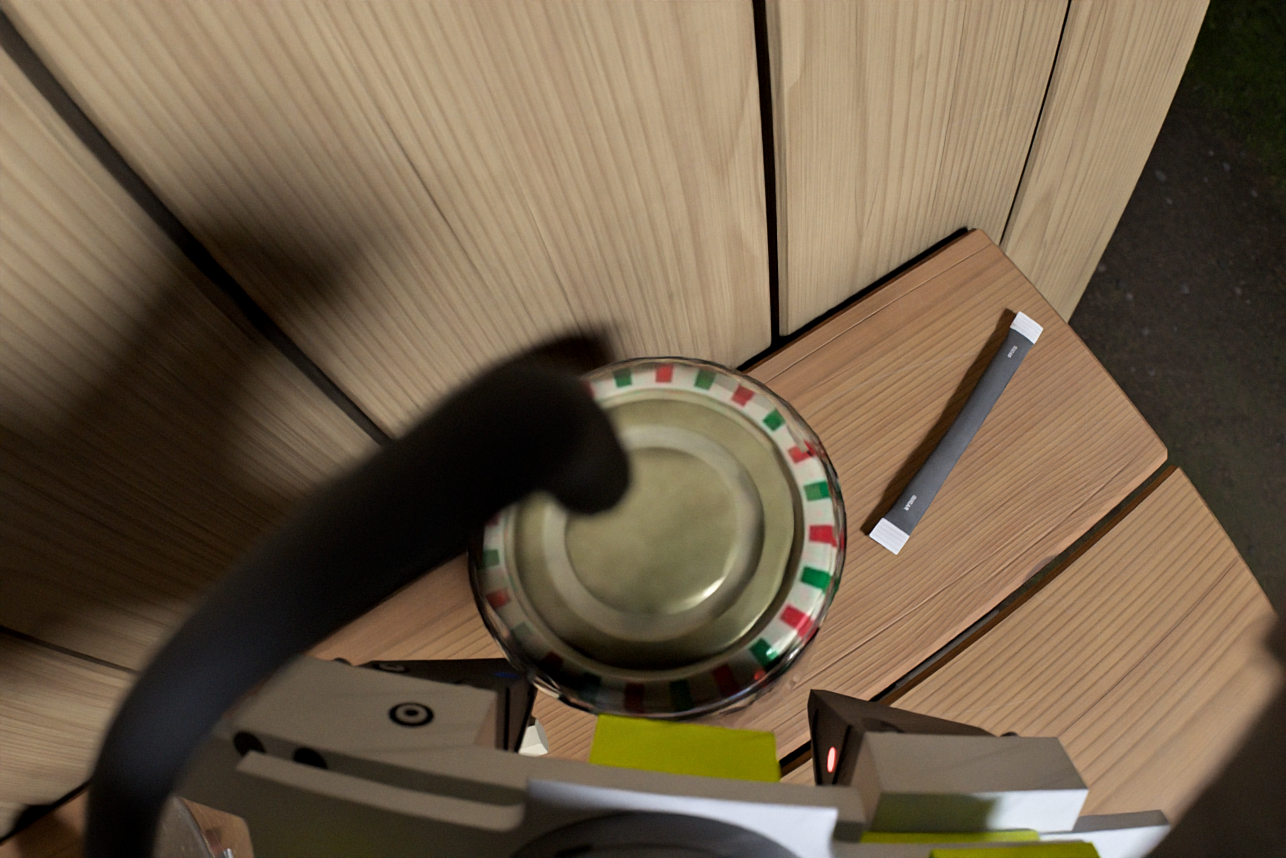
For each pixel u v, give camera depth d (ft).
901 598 0.969
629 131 0.659
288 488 0.787
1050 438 1.009
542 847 0.378
